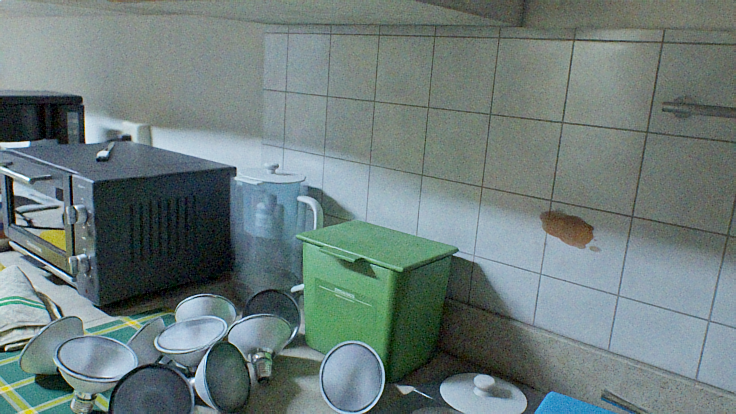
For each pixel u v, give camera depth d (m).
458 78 0.874
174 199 1.052
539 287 0.836
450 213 0.915
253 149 1.205
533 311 0.847
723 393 0.693
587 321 0.798
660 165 0.714
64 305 1.017
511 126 0.831
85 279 0.992
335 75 1.027
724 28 0.658
